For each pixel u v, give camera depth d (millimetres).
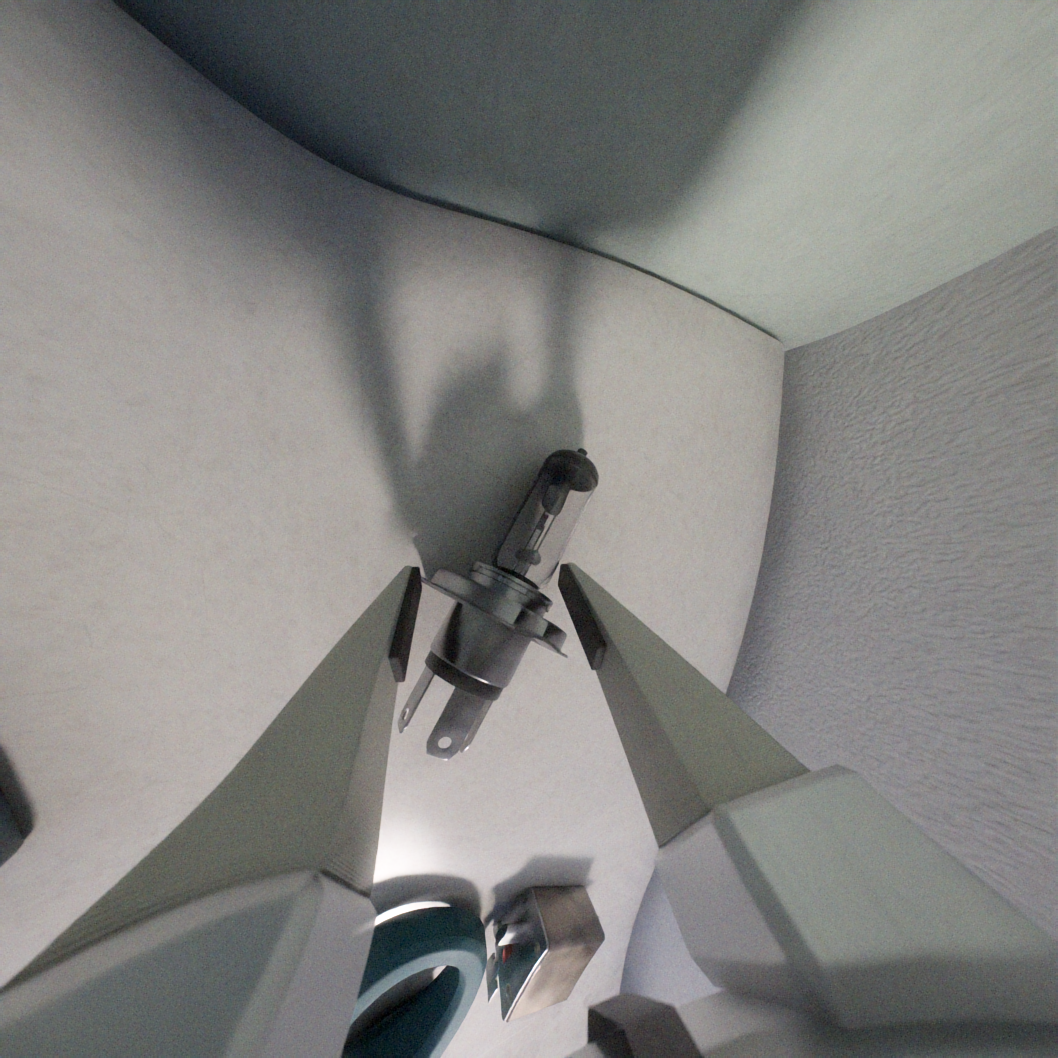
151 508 66
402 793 110
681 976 197
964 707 89
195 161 57
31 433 58
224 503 72
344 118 60
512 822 134
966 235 81
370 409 80
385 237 69
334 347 73
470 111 56
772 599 155
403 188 70
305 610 86
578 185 68
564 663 119
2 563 61
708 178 65
